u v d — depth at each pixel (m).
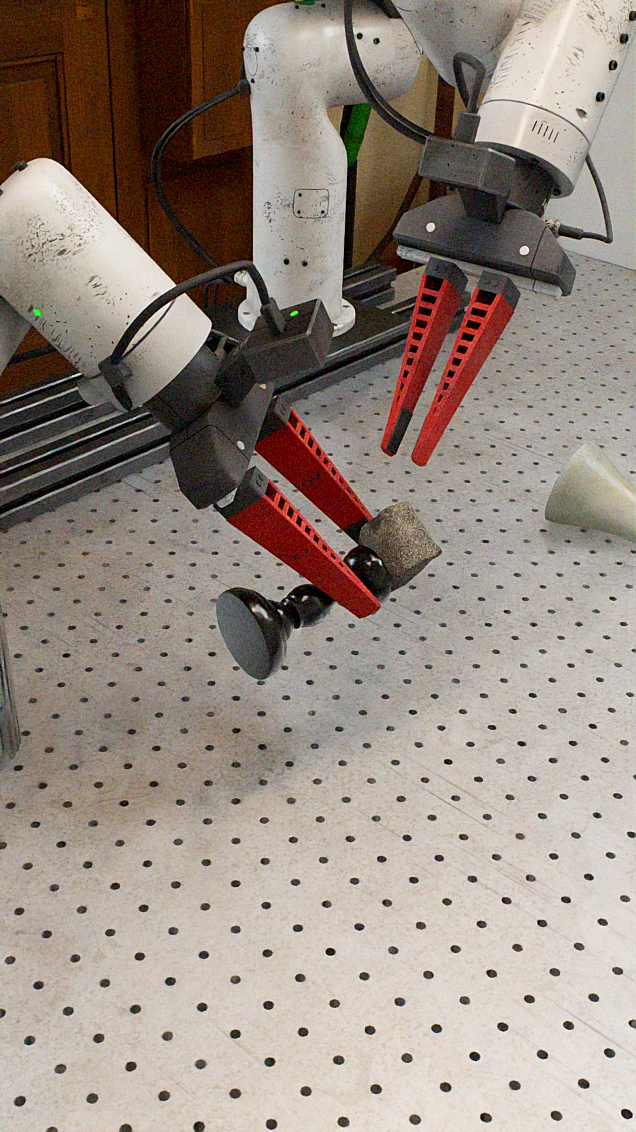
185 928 0.759
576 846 0.826
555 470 1.249
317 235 1.332
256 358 0.741
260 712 0.929
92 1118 0.656
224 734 0.906
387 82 1.289
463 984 0.732
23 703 0.927
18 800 0.844
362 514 0.863
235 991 0.723
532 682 0.967
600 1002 0.725
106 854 0.807
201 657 0.980
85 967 0.734
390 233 3.605
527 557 1.115
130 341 0.718
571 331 1.542
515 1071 0.686
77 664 0.968
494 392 1.393
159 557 1.095
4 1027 0.699
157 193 1.410
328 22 1.244
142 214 3.145
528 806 0.855
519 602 1.056
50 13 2.742
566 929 0.768
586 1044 0.702
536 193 0.831
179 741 0.898
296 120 1.266
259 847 0.816
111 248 0.722
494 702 0.946
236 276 1.444
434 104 3.752
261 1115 0.660
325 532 1.138
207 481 0.754
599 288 1.665
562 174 0.828
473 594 1.064
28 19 2.709
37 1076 0.675
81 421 1.294
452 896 0.787
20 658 0.972
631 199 1.689
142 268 0.735
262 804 0.848
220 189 3.295
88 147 2.942
